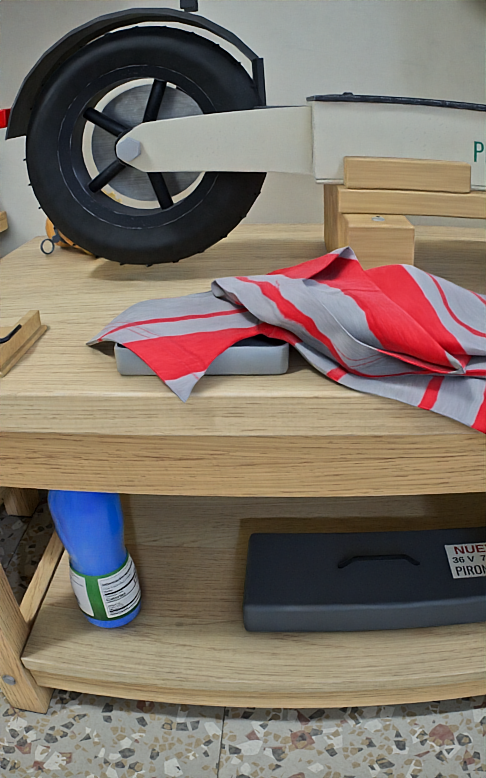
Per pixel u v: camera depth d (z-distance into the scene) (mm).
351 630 532
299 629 533
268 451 380
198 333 345
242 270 532
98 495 486
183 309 383
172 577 614
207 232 482
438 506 701
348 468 383
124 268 558
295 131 421
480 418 302
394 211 393
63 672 505
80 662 504
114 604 530
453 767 473
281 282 330
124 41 411
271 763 502
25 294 504
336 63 628
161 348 332
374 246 371
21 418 339
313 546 596
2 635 481
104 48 413
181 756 511
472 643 504
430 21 591
